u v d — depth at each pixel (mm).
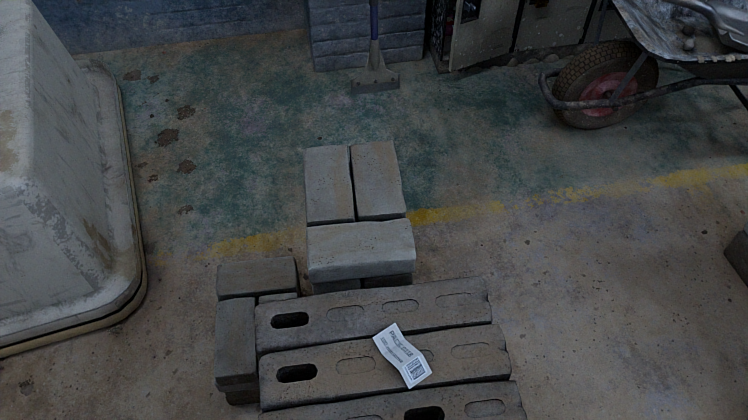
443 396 1001
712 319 1801
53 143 1716
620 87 2008
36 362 1727
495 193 2108
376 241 1191
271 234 2004
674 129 2301
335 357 1045
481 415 985
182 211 2066
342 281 1219
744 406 1637
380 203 1251
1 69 1732
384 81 2405
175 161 2211
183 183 2145
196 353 1742
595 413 1628
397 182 1286
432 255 1948
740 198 2089
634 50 2013
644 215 2045
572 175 2159
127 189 1974
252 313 1530
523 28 2397
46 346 1758
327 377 1022
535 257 1941
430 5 2470
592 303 1836
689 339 1761
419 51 2531
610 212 2054
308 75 2510
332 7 2294
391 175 1298
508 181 2143
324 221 1226
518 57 2517
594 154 2222
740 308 1823
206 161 2211
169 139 2282
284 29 2697
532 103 2396
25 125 1595
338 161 1325
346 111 2373
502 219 2037
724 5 2090
